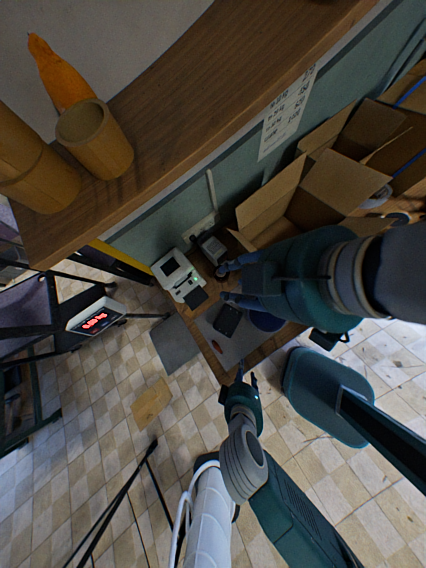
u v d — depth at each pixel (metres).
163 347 1.489
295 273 0.118
